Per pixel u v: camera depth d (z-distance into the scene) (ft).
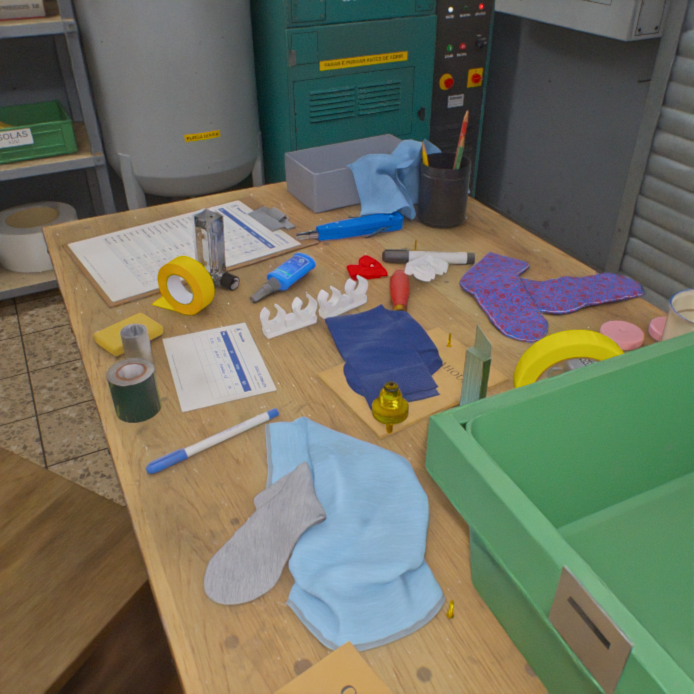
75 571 3.571
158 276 2.854
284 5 7.338
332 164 4.087
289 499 1.926
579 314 2.878
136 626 3.846
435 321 2.840
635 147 7.557
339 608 1.655
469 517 1.487
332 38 7.710
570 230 9.192
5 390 7.209
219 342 2.717
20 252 8.376
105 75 7.505
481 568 1.668
